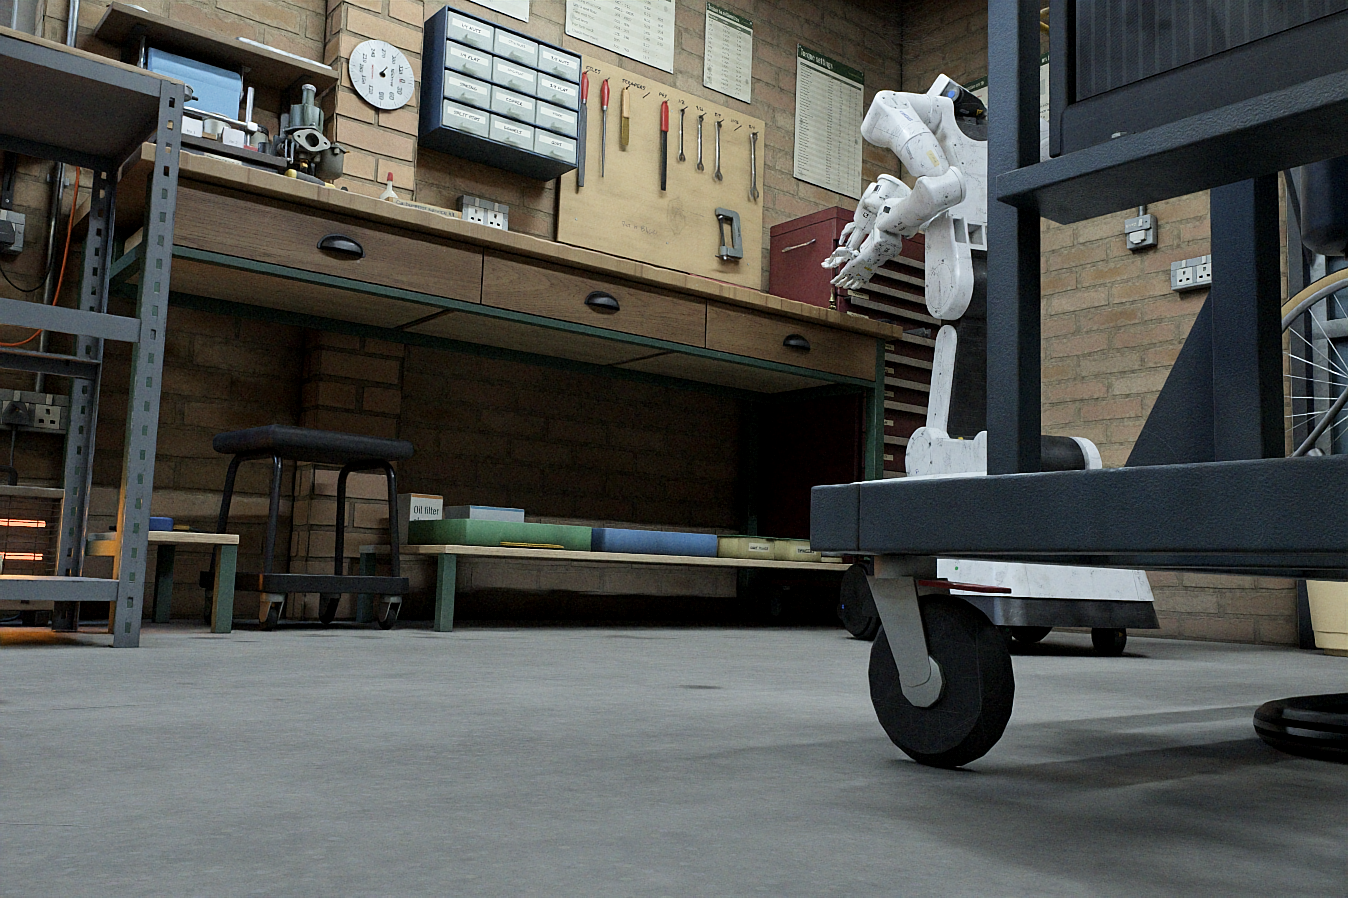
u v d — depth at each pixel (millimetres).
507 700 1182
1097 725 1133
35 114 2010
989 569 2333
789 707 1201
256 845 537
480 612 3212
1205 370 975
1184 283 3489
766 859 540
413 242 2487
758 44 4047
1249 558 911
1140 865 554
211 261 2221
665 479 3657
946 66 4355
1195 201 3532
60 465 2583
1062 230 3888
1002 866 542
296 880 479
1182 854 581
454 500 3185
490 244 2583
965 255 2730
